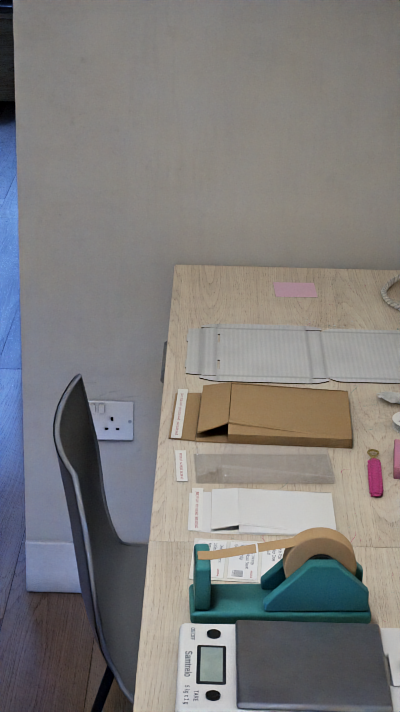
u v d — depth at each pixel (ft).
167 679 5.493
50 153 9.420
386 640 5.601
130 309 9.808
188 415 7.531
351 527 6.548
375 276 9.479
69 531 10.445
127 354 9.929
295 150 9.382
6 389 13.720
